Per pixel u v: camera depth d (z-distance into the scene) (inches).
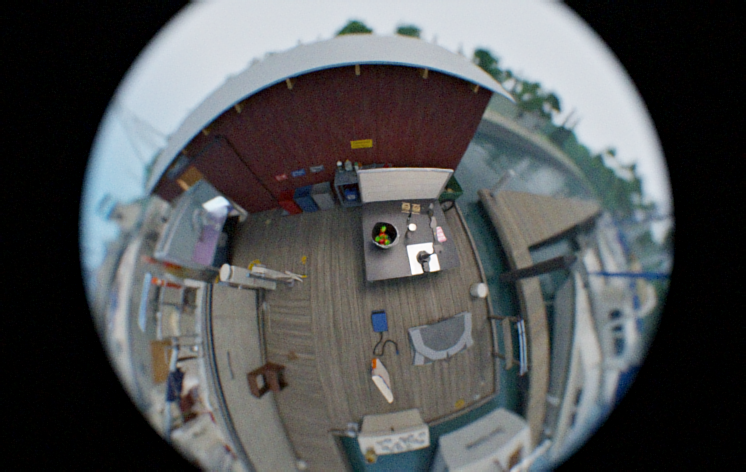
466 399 39.57
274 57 34.90
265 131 50.21
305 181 95.64
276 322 68.86
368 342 67.18
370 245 67.28
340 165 82.18
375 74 37.29
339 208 111.54
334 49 31.11
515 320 44.37
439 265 62.16
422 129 68.04
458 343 59.53
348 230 102.10
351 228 102.86
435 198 80.12
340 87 41.33
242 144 50.15
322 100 45.63
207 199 69.37
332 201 104.74
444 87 41.70
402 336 68.71
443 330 64.69
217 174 56.58
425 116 59.58
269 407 30.43
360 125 63.38
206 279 75.01
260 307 70.15
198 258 58.78
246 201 93.18
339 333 69.39
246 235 100.18
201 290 34.28
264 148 59.58
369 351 64.34
